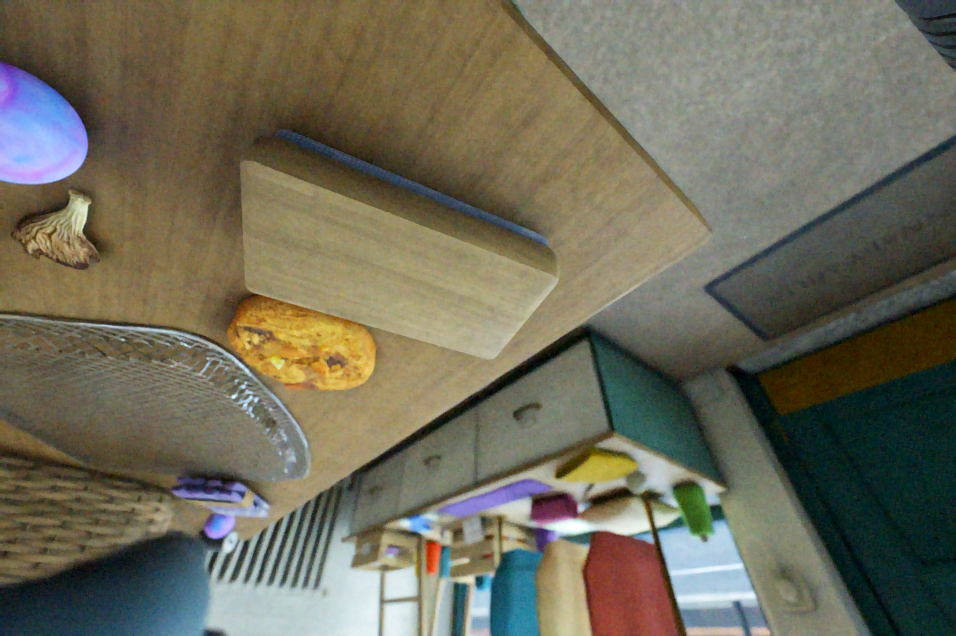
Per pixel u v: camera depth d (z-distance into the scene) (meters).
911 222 0.968
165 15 0.110
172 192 0.154
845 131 0.810
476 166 0.142
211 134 0.136
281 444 0.351
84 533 0.388
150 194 0.155
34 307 0.211
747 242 1.036
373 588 2.195
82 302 0.207
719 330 1.321
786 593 1.034
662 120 0.803
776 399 1.402
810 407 1.311
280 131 0.130
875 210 0.945
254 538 1.870
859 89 0.750
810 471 1.240
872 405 1.189
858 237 1.007
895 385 1.166
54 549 0.369
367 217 0.124
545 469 1.172
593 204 0.153
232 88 0.124
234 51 0.116
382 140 0.136
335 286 0.149
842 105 0.772
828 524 1.141
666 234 0.163
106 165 0.146
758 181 0.901
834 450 1.214
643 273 0.180
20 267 0.188
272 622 1.842
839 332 1.306
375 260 0.138
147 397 0.288
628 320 1.293
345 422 0.312
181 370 0.257
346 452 0.362
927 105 0.768
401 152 0.139
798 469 1.253
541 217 0.158
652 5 0.661
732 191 0.923
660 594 1.105
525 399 1.363
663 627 1.045
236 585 1.756
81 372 0.263
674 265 1.104
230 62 0.119
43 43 0.116
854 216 0.959
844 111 0.781
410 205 0.130
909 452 1.093
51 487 0.392
